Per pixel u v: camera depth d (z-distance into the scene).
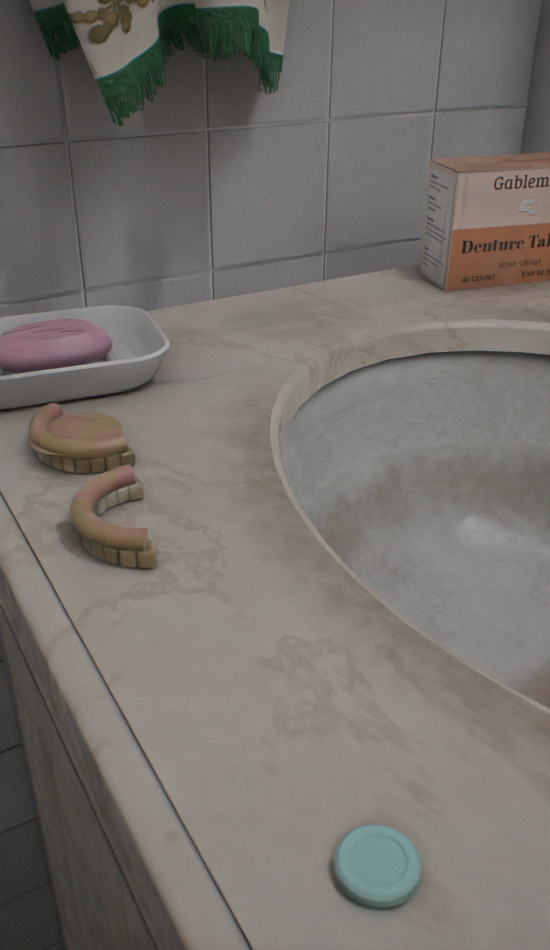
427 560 0.605
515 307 0.615
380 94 0.726
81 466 0.404
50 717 0.524
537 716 0.281
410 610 0.572
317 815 0.248
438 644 0.312
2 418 0.455
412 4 0.703
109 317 0.534
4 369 0.471
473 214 0.616
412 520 0.614
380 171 0.760
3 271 0.635
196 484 0.402
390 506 0.607
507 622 0.574
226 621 0.320
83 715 0.279
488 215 0.620
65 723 0.301
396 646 0.308
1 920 0.953
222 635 0.313
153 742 0.270
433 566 0.604
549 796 0.255
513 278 0.653
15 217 0.622
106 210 0.653
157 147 0.651
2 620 0.612
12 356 0.466
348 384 0.571
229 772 0.261
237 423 0.455
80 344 0.477
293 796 0.253
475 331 0.590
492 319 0.593
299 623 0.319
